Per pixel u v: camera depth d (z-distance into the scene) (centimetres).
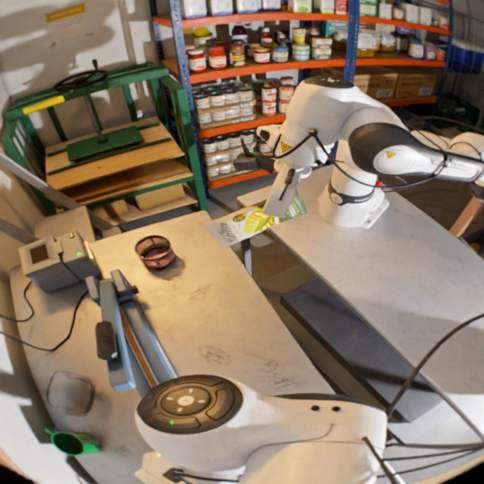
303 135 51.9
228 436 17.2
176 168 183.8
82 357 73.0
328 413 19.9
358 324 141.4
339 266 90.8
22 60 135.8
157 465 23.4
